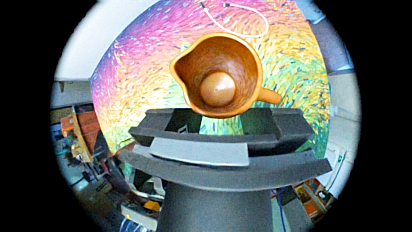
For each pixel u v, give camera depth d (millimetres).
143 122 52
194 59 107
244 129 103
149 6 221
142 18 242
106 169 930
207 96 272
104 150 1877
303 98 227
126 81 318
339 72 416
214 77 257
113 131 407
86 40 159
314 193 682
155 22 244
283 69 223
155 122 50
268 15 181
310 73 200
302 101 230
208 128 304
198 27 234
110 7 120
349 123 305
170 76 286
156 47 269
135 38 269
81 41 140
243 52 84
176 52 265
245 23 208
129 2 152
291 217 100
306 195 842
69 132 357
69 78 212
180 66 96
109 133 423
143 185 164
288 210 125
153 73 292
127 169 471
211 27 229
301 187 1042
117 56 300
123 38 275
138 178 164
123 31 266
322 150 242
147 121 52
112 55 303
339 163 257
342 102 414
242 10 194
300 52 192
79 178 1329
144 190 143
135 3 172
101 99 378
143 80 304
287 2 137
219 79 256
